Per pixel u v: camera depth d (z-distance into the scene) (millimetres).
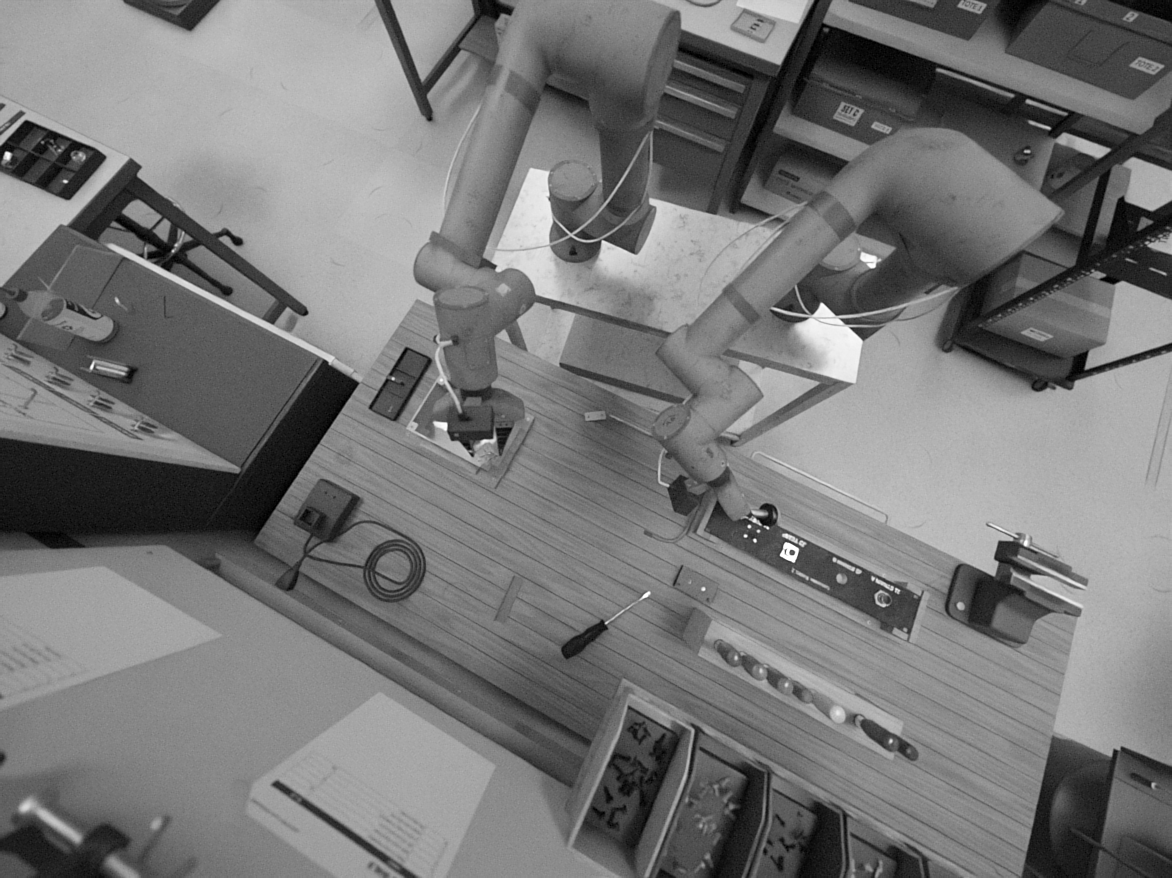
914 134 551
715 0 1423
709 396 722
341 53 2550
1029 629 894
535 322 2129
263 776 442
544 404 1089
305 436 1119
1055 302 1824
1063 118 1708
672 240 1192
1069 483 1933
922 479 1939
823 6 1374
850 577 942
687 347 726
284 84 2494
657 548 1005
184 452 887
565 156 2368
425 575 991
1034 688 933
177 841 352
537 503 1030
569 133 2406
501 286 666
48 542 687
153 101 2466
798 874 591
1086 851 984
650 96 616
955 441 1981
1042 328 1837
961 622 961
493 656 950
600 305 1144
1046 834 1035
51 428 667
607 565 996
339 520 989
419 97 2279
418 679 795
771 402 2026
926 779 893
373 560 996
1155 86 1307
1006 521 1894
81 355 1049
